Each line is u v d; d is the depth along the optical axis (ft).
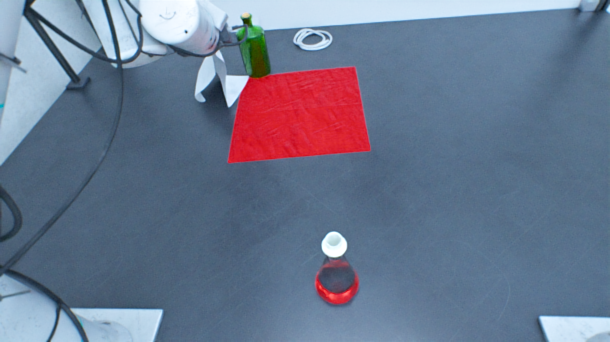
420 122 3.033
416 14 4.204
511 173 2.577
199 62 4.065
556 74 3.286
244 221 2.522
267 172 2.817
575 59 3.409
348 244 2.319
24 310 1.364
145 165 3.008
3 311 1.286
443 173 2.638
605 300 1.943
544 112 2.967
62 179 2.991
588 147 2.670
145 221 2.608
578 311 1.918
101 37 1.946
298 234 2.407
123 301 2.208
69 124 3.504
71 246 2.524
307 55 3.940
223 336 2.008
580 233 2.216
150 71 4.035
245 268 2.276
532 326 1.890
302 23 4.356
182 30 1.875
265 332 2.000
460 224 2.338
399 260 2.210
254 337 1.988
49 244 2.555
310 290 2.137
